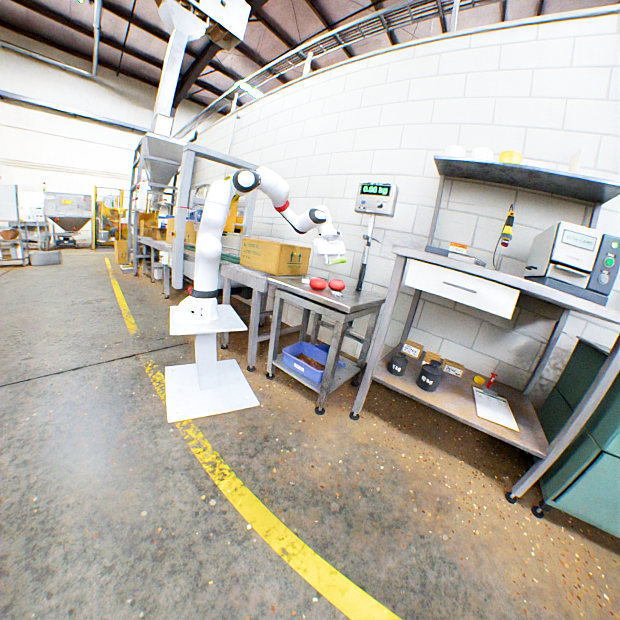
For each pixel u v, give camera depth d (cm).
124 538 37.6
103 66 438.6
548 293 52.0
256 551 45.9
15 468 38.1
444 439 101.8
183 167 143.7
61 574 24.1
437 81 100.5
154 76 557.9
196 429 85.0
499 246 105.6
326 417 110.4
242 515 55.7
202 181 309.0
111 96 515.9
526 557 41.4
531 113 74.7
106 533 36.6
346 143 153.9
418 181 128.2
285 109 184.7
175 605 28.2
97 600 23.2
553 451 53.4
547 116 70.0
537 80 66.6
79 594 22.6
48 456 47.2
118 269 326.9
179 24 214.1
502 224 101.9
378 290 161.4
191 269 165.7
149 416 82.9
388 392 140.6
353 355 183.4
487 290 65.9
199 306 91.9
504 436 66.5
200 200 165.6
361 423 109.5
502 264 106.3
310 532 54.3
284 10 350.9
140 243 338.3
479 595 34.2
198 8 211.8
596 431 44.1
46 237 400.2
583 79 52.9
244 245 141.5
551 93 64.7
